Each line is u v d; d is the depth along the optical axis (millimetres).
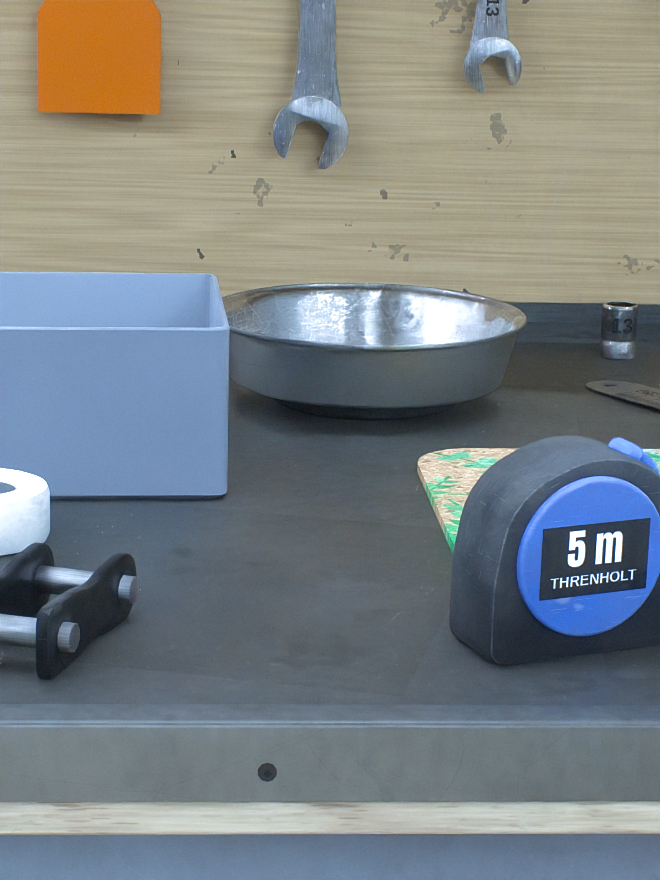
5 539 813
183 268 1187
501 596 710
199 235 1183
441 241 1192
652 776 679
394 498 904
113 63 1142
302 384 1005
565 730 674
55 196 1174
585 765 677
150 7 1136
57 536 843
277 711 676
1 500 811
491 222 1191
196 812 676
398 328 1125
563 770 677
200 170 1175
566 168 1186
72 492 887
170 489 891
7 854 717
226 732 668
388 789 675
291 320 1117
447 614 767
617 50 1172
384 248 1191
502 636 713
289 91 1167
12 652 720
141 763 669
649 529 722
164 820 676
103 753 667
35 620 701
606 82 1176
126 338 874
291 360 1002
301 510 884
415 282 1197
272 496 903
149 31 1139
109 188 1174
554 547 709
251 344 1014
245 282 1191
